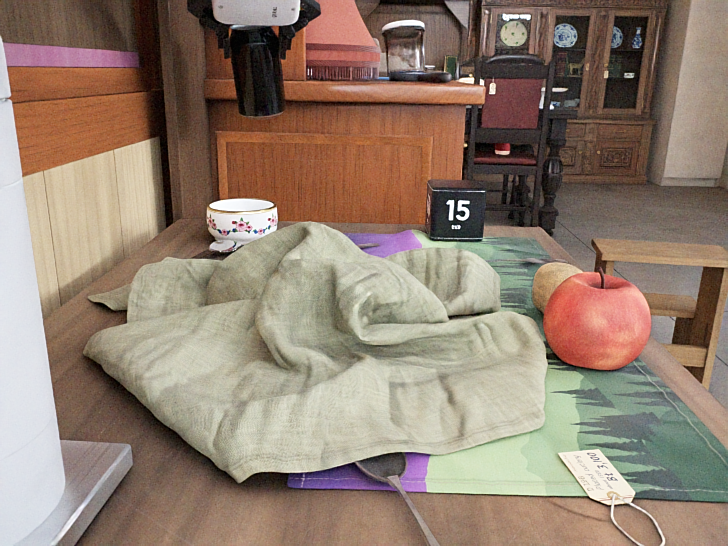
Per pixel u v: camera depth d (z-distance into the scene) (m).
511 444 0.362
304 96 0.996
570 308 0.437
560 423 0.384
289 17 0.766
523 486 0.325
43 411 0.270
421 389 0.416
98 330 0.507
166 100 0.860
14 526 0.259
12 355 0.248
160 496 0.314
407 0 5.575
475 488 0.323
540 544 0.287
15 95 0.575
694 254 1.891
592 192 5.373
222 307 0.482
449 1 5.524
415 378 0.433
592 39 5.530
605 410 0.401
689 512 0.311
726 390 2.033
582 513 0.308
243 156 1.050
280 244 0.513
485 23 5.490
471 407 0.384
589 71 5.608
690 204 4.953
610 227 4.159
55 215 0.630
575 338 0.436
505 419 0.376
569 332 0.437
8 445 0.251
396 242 0.775
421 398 0.405
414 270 0.582
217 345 0.456
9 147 0.241
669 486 0.328
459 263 0.565
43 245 0.609
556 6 5.455
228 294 0.514
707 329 1.948
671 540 0.292
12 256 0.244
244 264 0.509
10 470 0.254
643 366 0.463
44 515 0.274
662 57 5.783
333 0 1.086
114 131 0.766
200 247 0.745
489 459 0.347
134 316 0.518
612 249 1.927
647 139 5.688
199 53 0.967
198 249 0.737
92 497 0.292
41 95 0.619
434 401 0.399
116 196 0.776
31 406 0.261
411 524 0.298
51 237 0.624
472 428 0.368
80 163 0.681
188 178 0.926
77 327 0.512
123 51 0.814
